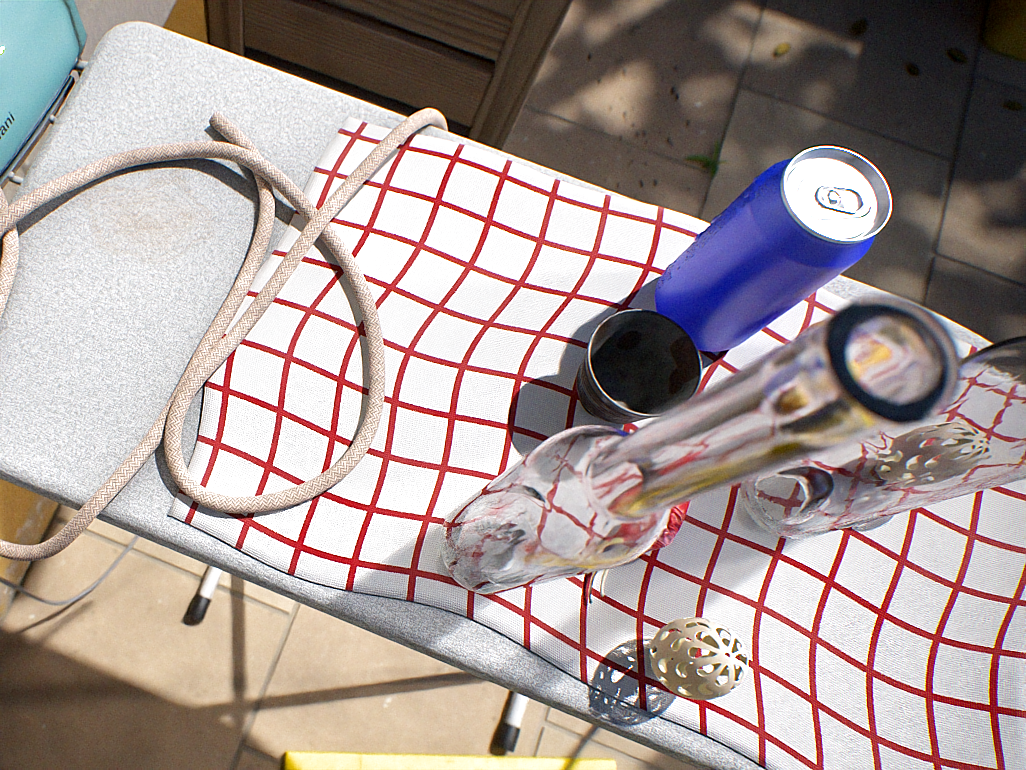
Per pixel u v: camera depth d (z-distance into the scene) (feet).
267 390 1.584
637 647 1.478
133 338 1.609
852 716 1.458
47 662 4.228
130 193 1.688
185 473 1.504
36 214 1.671
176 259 1.653
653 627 1.489
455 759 4.113
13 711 4.165
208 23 3.807
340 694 4.218
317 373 1.596
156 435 1.521
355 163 1.709
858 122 5.141
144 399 1.579
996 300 4.854
